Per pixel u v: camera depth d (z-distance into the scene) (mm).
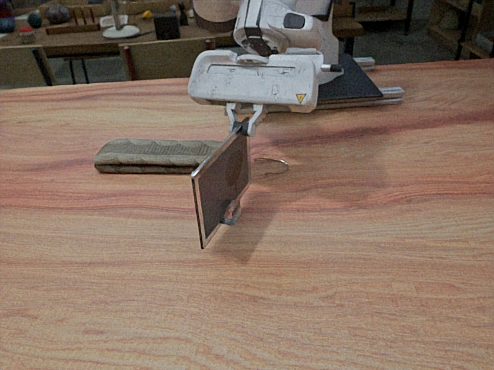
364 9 4466
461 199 669
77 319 510
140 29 2142
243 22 613
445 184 703
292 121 918
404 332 476
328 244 598
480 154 775
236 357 459
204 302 523
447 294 517
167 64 1739
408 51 3954
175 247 607
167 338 483
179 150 770
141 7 2393
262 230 629
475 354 450
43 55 1718
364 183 716
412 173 734
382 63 3722
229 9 682
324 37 943
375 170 747
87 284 556
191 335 485
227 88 632
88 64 4054
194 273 564
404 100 981
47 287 555
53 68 4003
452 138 827
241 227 636
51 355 471
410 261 564
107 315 513
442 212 644
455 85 1039
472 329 475
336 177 734
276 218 650
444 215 638
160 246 610
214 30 741
